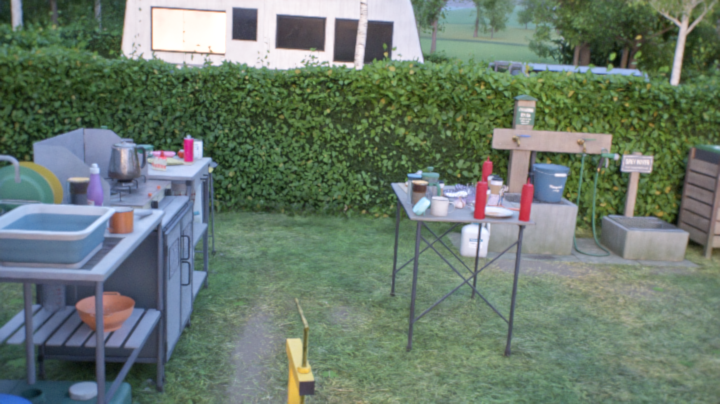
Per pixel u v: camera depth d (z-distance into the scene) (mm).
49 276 2002
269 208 6299
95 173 2464
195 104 5849
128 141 3820
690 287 4871
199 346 3440
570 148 5792
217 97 5885
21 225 2262
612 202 6185
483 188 3343
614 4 33323
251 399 2954
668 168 6163
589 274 5058
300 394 2373
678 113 6126
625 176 6206
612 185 6241
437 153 6074
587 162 6184
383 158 6064
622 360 3586
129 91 5729
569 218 5454
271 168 6004
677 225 6384
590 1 31867
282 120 5965
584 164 6130
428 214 3422
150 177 3475
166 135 5904
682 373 3465
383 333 3749
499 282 4691
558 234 5478
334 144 5983
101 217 2227
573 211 5443
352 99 5839
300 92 5908
